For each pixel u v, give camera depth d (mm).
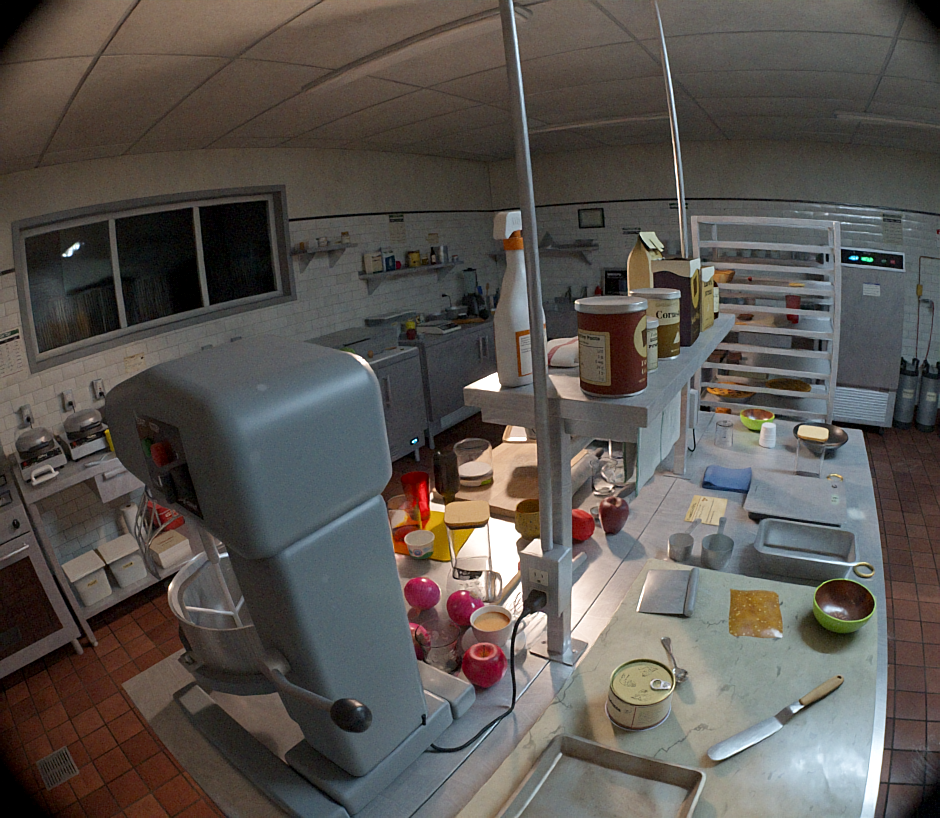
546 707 789
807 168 3776
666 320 889
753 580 981
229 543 463
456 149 4656
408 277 4825
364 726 404
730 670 758
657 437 1236
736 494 1401
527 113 3367
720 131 3797
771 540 1135
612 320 698
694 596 948
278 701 816
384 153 4348
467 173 5361
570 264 5489
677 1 1417
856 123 2722
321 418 499
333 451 515
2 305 1998
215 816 1228
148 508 2799
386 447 587
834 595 838
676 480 1536
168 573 2425
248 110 2385
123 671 1881
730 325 1291
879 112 2302
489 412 854
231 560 529
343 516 544
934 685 1286
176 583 730
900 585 1929
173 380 478
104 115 1731
